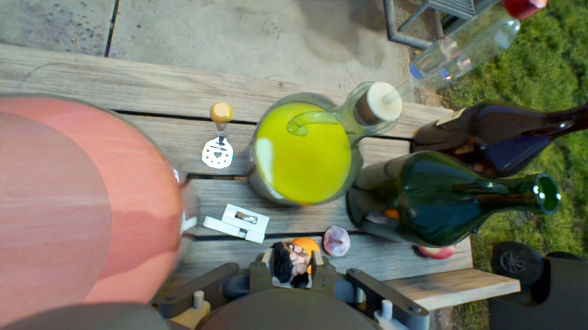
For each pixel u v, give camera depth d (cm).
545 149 165.0
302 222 45.6
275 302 6.5
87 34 94.4
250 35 116.5
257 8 120.5
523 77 174.2
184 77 43.9
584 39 225.7
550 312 103.2
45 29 90.0
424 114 60.2
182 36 106.2
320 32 129.5
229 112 30.0
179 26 106.6
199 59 106.7
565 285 100.8
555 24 213.8
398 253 50.6
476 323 125.1
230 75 46.7
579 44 219.6
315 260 17.1
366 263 47.9
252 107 46.8
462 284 45.4
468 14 125.2
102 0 98.5
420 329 9.8
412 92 141.8
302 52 123.6
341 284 14.6
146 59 99.7
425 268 52.0
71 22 93.3
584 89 208.5
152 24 103.1
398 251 50.6
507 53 177.1
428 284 46.0
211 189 41.9
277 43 120.1
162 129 41.1
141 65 42.0
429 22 154.5
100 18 97.0
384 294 11.9
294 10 127.1
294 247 20.3
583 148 185.6
